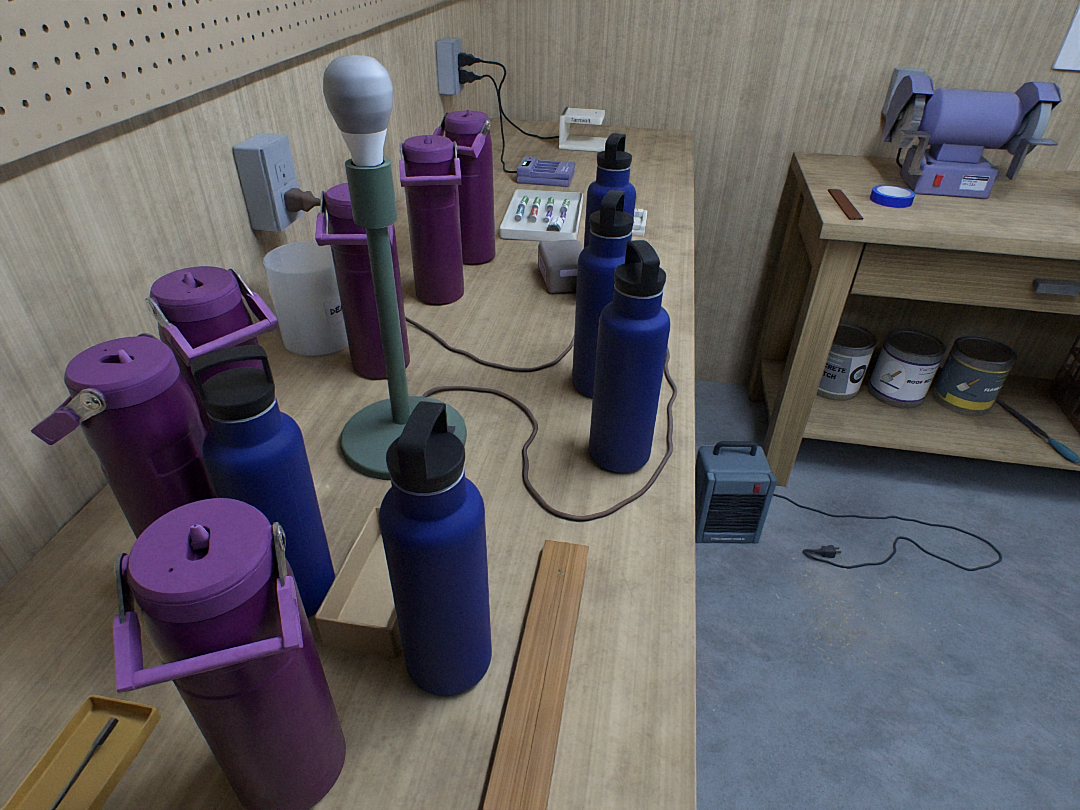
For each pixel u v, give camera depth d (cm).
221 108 87.3
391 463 43.0
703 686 154.4
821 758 141.8
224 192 90.0
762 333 233.9
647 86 199.0
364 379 92.3
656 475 77.1
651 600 63.8
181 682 38.2
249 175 92.1
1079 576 182.4
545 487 75.9
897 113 170.0
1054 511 202.2
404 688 56.1
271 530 37.3
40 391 65.7
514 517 72.1
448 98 176.3
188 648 35.4
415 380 92.4
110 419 49.1
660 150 182.5
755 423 234.0
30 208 62.4
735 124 200.8
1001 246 152.3
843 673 157.8
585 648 59.5
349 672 57.2
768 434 203.3
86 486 72.8
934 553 188.0
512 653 59.0
